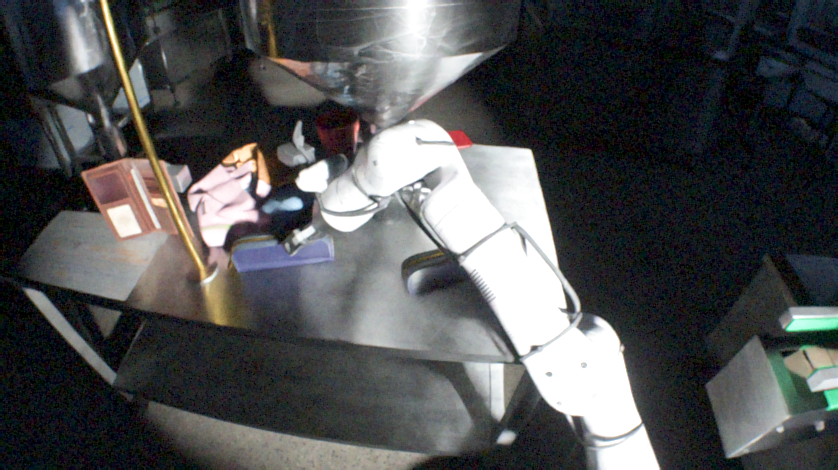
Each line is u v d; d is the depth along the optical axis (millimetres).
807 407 352
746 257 1760
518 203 867
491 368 1139
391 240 776
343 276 706
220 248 750
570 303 1565
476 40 440
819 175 2523
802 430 398
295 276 703
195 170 959
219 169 910
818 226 1982
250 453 1096
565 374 380
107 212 698
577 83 2107
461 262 429
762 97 2217
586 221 1946
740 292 1583
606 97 2137
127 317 1442
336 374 1116
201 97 3118
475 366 1144
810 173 2530
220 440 1116
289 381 1091
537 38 2194
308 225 610
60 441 1003
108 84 637
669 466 1042
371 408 1042
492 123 2691
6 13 412
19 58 471
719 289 1602
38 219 1908
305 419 1007
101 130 714
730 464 1008
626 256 1765
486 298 429
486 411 1038
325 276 705
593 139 2595
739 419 439
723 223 1967
